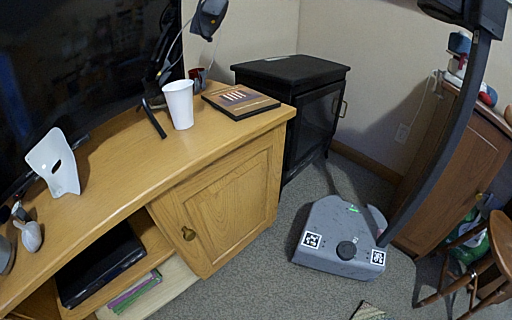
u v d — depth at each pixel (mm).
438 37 506
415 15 522
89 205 241
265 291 664
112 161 329
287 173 889
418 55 646
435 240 576
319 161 1238
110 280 332
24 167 164
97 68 253
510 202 437
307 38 1013
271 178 617
